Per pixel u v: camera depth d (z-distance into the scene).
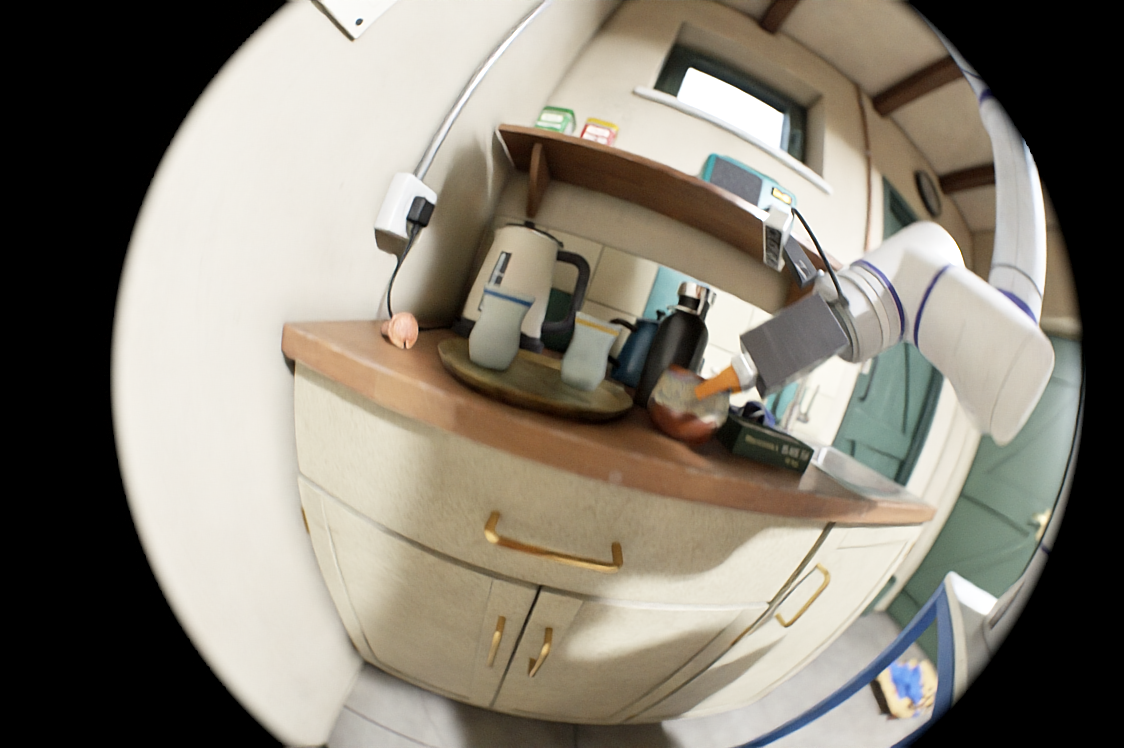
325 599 0.260
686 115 0.593
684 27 0.528
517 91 0.415
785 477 0.264
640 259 0.657
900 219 0.721
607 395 0.375
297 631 0.157
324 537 0.238
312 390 0.211
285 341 0.181
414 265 0.414
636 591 0.264
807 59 0.509
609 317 0.678
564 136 0.434
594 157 0.474
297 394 0.210
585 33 0.464
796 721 0.168
